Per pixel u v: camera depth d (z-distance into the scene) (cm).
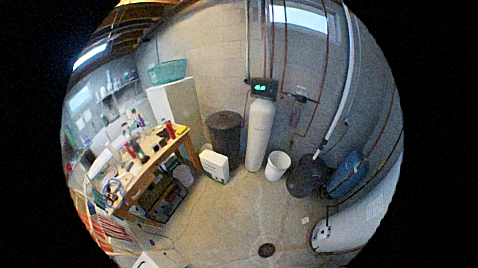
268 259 50.9
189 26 75.2
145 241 50.4
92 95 63.4
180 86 107.2
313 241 47.3
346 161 70.1
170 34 87.6
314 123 90.5
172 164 123.8
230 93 117.3
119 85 130.2
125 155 67.7
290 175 118.8
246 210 103.7
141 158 62.2
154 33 88.7
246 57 83.3
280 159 136.3
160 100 103.8
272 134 124.9
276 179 127.8
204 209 104.5
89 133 73.7
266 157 152.7
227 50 85.8
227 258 56.5
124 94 157.3
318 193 103.3
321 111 79.5
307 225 73.0
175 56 110.7
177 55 108.7
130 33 56.1
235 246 68.8
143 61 139.7
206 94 131.9
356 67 30.4
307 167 93.5
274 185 127.3
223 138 106.0
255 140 105.3
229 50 85.1
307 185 85.6
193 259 51.1
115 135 121.1
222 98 125.7
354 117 57.3
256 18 53.0
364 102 40.7
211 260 53.3
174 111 110.9
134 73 155.0
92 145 68.9
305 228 70.8
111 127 110.9
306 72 67.4
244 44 75.9
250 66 88.5
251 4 42.4
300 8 28.1
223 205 109.6
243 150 165.8
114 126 117.8
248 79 94.1
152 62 132.7
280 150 133.3
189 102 129.9
